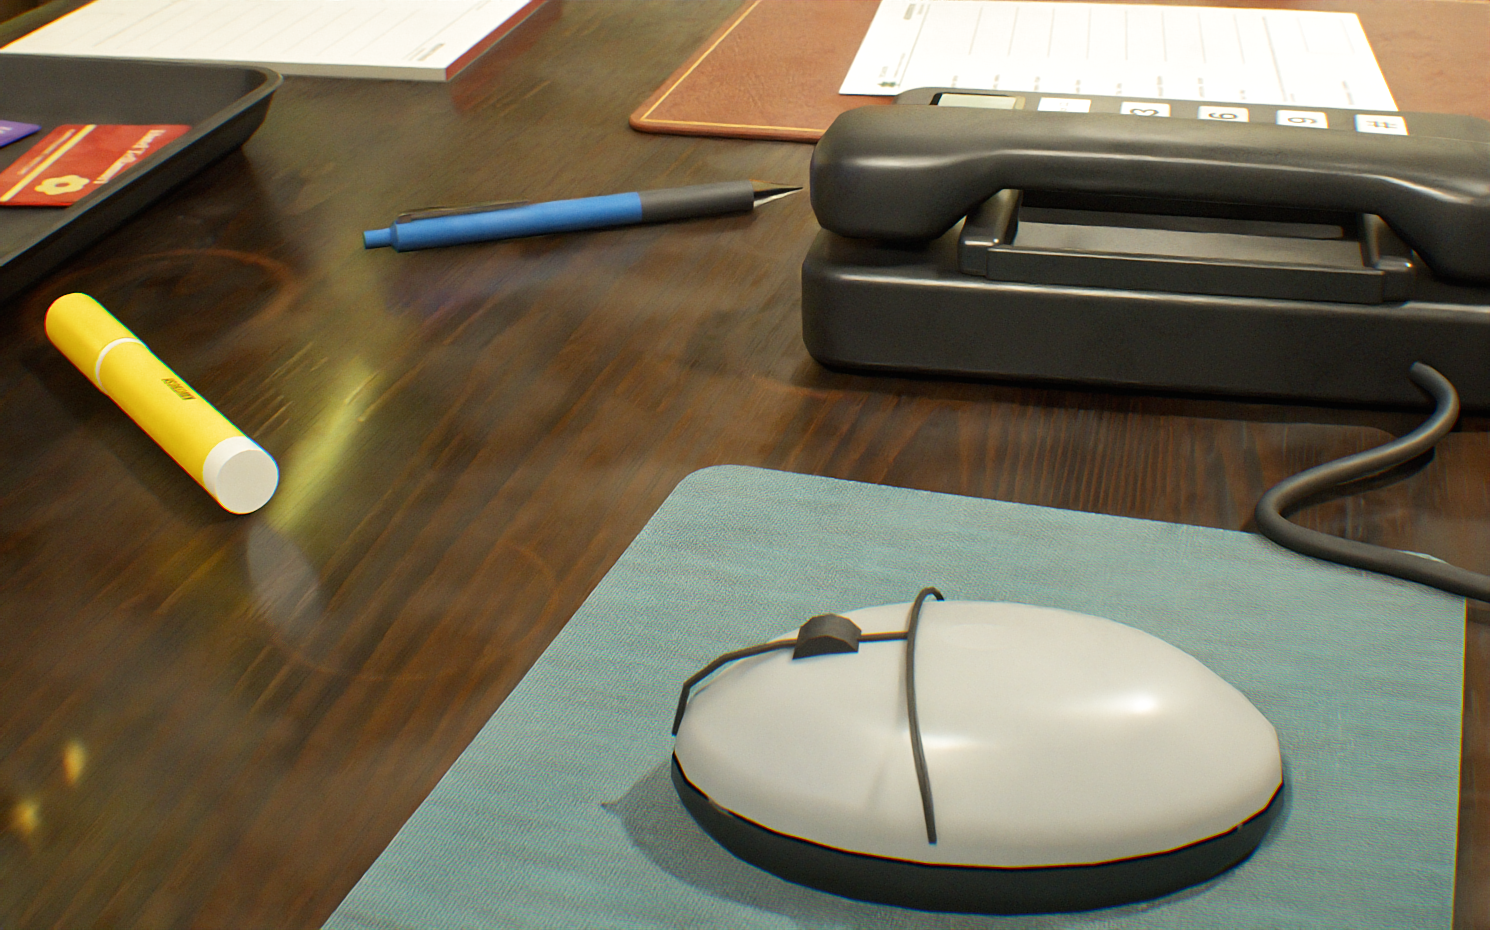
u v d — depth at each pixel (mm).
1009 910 315
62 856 333
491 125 734
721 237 622
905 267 512
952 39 824
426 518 454
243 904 323
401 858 332
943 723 316
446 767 362
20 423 500
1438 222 481
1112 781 312
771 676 332
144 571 429
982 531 439
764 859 325
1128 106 631
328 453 485
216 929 316
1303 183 490
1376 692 373
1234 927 310
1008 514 446
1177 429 491
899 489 458
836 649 332
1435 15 857
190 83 739
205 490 466
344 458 482
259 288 587
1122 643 333
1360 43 813
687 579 421
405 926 314
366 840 341
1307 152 494
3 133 719
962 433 492
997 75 773
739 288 583
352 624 410
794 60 799
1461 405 487
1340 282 484
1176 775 315
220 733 371
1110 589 414
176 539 443
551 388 520
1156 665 328
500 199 619
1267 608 404
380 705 381
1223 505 453
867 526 442
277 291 584
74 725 372
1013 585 417
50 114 749
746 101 747
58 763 360
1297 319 488
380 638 405
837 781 317
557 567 432
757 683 333
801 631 337
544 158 697
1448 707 367
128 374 492
